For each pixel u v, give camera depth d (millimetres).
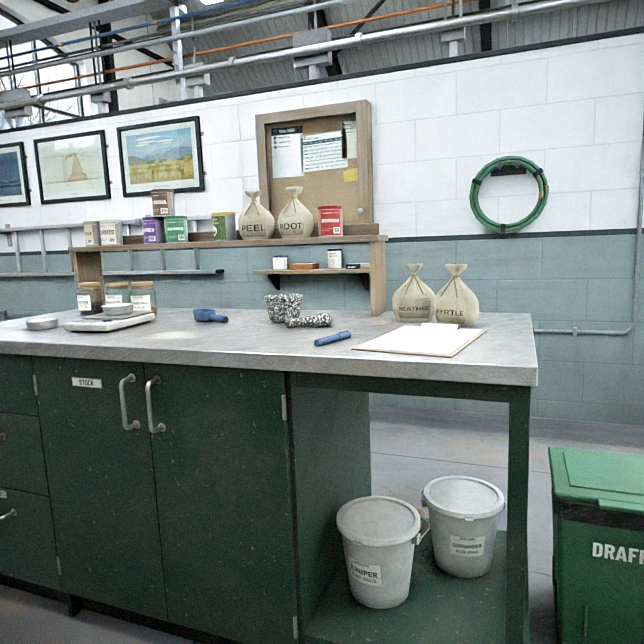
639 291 2576
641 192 2481
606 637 1343
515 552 1056
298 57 3051
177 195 3462
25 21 10585
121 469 1392
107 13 3467
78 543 1502
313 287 3212
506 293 2805
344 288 3139
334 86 2961
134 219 3622
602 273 2622
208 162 3337
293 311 1558
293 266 3113
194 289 3535
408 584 1393
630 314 2607
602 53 2471
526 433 1010
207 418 1260
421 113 2813
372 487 2363
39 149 3816
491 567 1515
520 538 1048
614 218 2564
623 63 2447
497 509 1429
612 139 2513
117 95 12632
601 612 1334
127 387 1337
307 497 1293
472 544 1438
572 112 2555
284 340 1283
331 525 1469
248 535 1273
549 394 2810
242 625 1327
